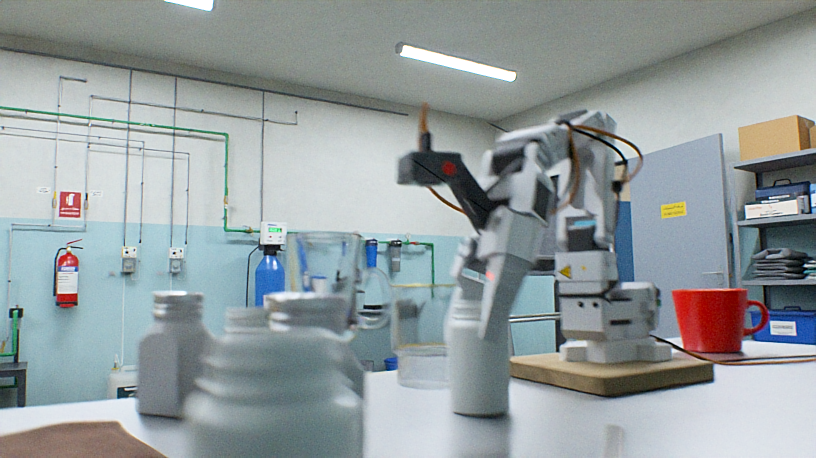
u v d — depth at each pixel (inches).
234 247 197.05
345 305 11.32
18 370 141.61
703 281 171.90
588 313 21.95
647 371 20.23
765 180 165.41
